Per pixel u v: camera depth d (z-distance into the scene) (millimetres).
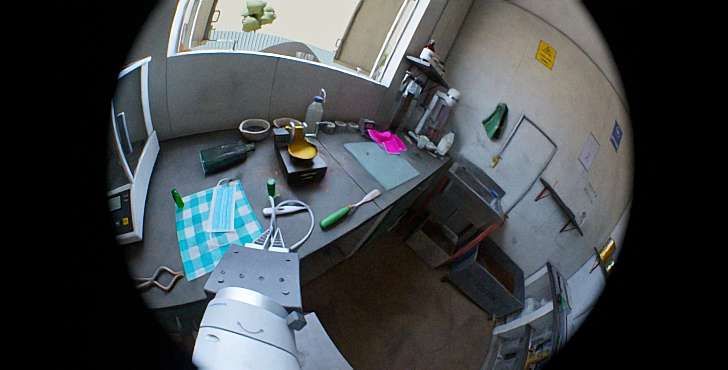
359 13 1009
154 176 138
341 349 485
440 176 1543
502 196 1114
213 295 51
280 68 476
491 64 976
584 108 375
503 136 1060
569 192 600
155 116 152
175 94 201
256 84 446
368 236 977
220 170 313
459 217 1449
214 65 277
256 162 407
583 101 366
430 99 1466
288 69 502
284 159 395
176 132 261
